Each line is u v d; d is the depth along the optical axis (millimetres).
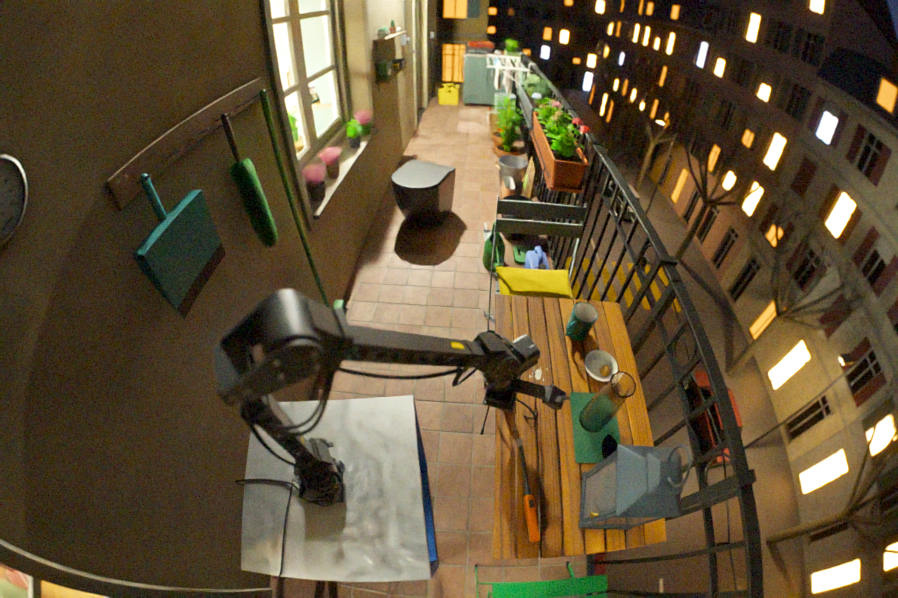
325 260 1755
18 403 194
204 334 827
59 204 294
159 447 598
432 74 4813
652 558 668
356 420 818
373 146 2383
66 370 336
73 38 169
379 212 2718
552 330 1045
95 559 268
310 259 1428
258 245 1100
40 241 260
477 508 1315
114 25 257
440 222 2584
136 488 482
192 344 772
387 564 590
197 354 793
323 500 646
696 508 565
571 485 731
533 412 795
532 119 2048
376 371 1758
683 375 735
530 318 1075
